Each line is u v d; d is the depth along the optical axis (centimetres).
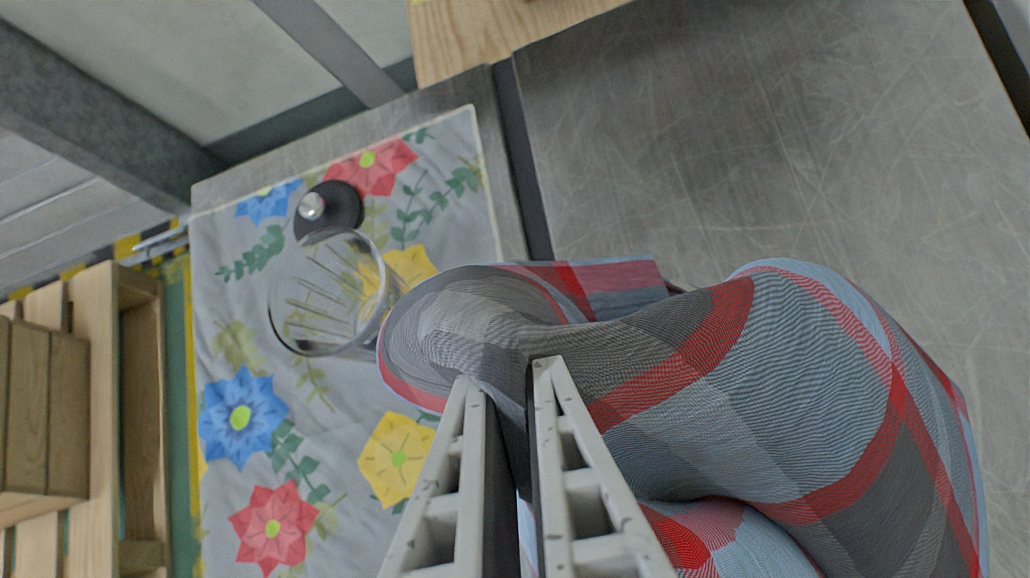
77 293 162.0
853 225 48.2
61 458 142.5
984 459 42.3
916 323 45.4
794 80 52.2
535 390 10.5
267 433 59.8
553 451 9.3
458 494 9.0
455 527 8.9
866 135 49.4
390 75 157.6
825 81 51.4
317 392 59.2
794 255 49.0
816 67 51.9
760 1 54.7
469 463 9.4
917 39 49.9
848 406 18.1
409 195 61.1
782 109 51.9
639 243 53.0
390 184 62.1
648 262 31.1
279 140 170.4
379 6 141.7
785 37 53.3
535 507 8.6
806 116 51.2
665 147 54.3
